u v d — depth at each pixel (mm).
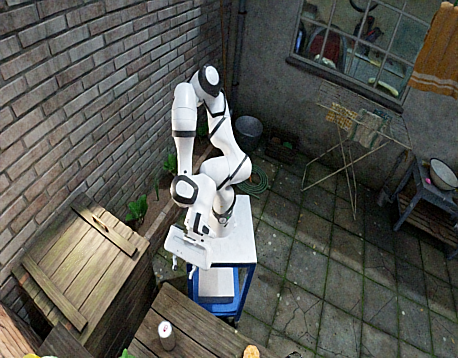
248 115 3279
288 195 2668
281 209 2527
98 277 1045
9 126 849
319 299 1947
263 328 1753
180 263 1998
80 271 1050
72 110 1154
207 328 953
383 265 2227
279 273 2062
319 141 2983
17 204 967
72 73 1085
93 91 1253
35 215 1092
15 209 962
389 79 3514
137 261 1131
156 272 1915
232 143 1022
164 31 1691
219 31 2550
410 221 2391
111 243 1166
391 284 2098
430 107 2151
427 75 1121
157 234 1953
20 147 921
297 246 2261
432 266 2273
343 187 2879
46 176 1102
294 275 2066
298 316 1839
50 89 992
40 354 416
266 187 2678
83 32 1069
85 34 1084
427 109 2176
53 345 434
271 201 2579
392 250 2357
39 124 993
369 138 2234
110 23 1211
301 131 3031
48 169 1110
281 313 1841
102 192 1565
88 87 1218
